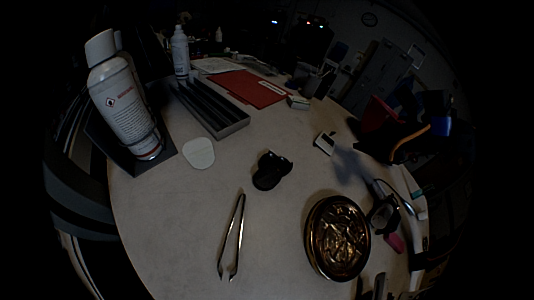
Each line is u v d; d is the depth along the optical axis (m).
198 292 0.086
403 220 0.197
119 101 0.081
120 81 0.071
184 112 0.258
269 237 0.147
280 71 0.603
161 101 0.269
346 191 0.220
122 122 0.097
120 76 0.069
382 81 1.193
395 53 0.793
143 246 0.098
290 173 0.218
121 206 0.114
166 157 0.179
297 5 1.509
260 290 0.103
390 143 0.130
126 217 0.109
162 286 0.076
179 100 0.283
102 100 0.063
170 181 0.161
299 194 0.196
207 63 0.495
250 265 0.121
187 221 0.136
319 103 0.464
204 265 0.110
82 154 0.074
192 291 0.085
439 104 0.054
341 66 1.761
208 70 0.431
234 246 0.132
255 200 0.176
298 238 0.152
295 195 0.194
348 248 0.139
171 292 0.075
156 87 0.310
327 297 0.098
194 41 0.570
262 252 0.134
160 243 0.109
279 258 0.132
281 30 2.134
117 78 0.066
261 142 0.250
